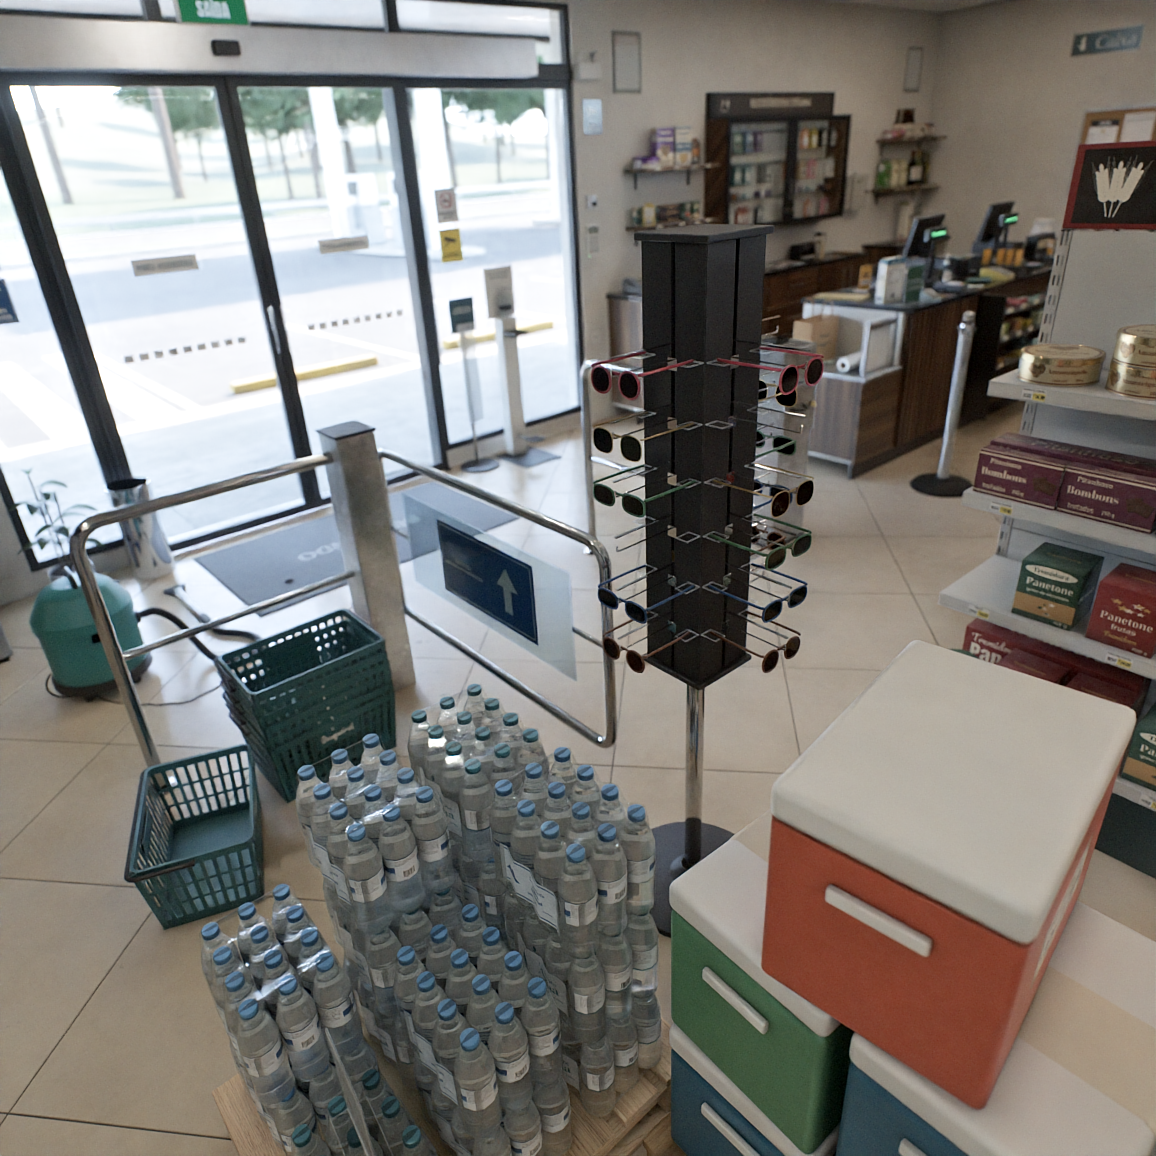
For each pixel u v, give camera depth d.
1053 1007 1.042
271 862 2.349
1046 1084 0.960
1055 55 6.767
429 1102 1.505
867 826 0.897
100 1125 1.718
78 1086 1.795
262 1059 1.324
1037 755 0.981
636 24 5.251
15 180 3.497
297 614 3.674
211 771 2.473
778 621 3.381
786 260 6.878
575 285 5.610
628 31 5.228
